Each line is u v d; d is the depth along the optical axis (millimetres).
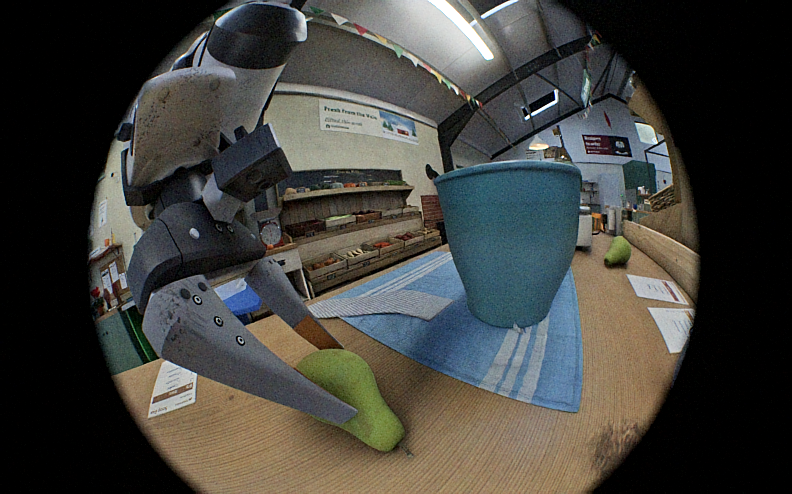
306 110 1817
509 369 125
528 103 3228
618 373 55
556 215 111
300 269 1480
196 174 67
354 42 1237
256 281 125
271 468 51
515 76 1947
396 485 52
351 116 2291
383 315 261
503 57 1591
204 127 53
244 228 118
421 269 436
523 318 164
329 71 1608
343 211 2416
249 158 70
